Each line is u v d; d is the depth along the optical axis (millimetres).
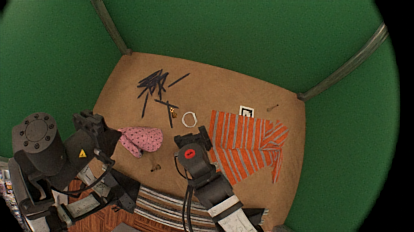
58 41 248
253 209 361
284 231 243
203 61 663
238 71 645
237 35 431
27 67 133
